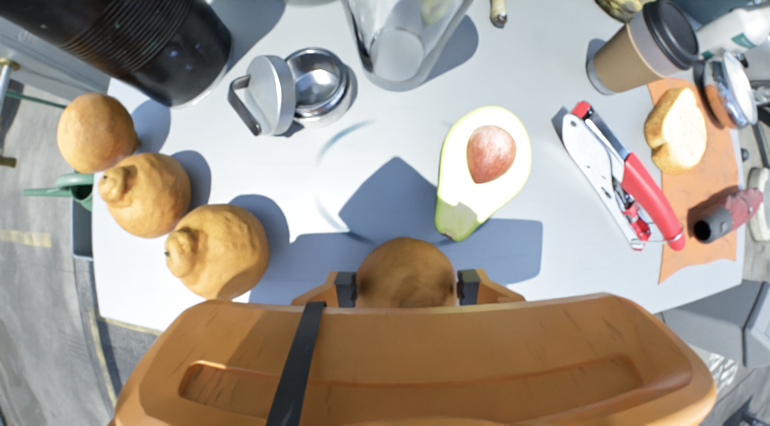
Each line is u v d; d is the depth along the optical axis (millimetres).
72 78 316
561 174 215
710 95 207
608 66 182
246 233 157
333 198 205
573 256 216
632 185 172
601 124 171
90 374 1030
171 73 149
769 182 1182
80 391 1017
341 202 205
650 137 213
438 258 158
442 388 68
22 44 166
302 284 204
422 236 209
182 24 128
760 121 1360
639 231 213
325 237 205
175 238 124
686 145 197
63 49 76
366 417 59
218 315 93
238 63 200
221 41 176
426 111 209
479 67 211
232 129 201
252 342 81
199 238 134
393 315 97
